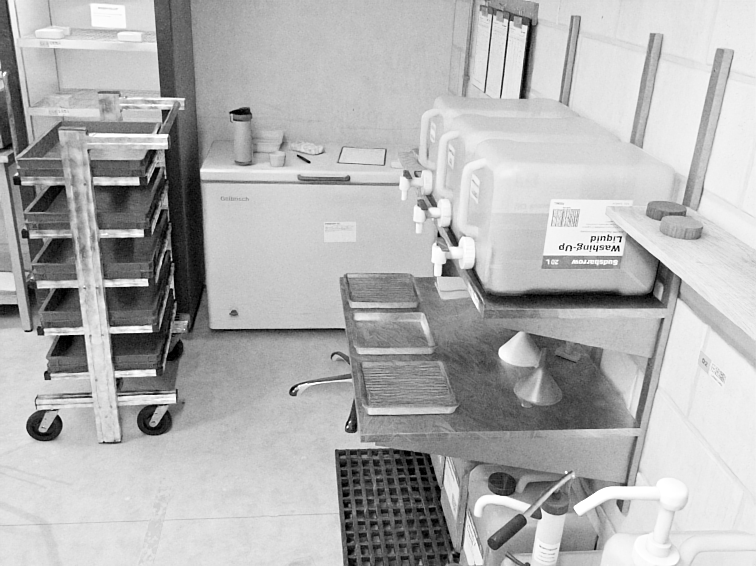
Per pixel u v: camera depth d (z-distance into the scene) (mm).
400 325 2070
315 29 3702
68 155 2364
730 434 1365
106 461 2723
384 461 2608
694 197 1461
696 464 1480
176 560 2299
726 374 1378
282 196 3363
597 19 1969
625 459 1726
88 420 2951
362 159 3540
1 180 3281
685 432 1522
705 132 1411
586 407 1736
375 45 3763
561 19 2235
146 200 2845
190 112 3560
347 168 3394
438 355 1932
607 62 1903
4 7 2898
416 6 3707
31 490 2561
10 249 3411
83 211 2437
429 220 3482
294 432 2940
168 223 3135
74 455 2746
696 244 1266
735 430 1349
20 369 3277
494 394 1770
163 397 2809
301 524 2469
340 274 3548
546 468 1712
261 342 3604
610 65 1885
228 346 3552
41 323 2648
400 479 2520
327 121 3894
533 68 2499
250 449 2827
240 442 2865
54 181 2429
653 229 1328
